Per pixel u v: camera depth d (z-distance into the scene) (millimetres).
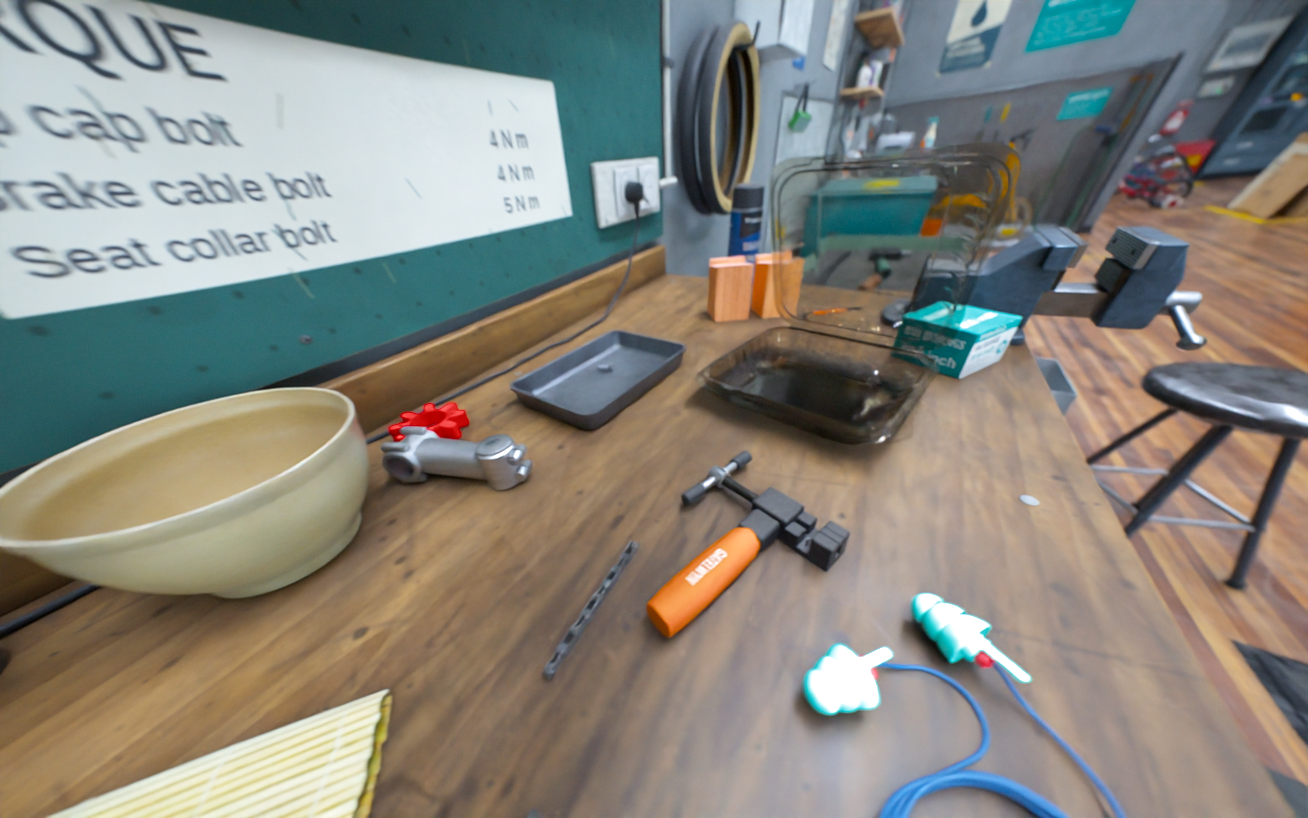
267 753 223
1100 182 4117
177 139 331
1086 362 2354
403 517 370
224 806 210
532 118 596
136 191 320
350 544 348
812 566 305
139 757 238
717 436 448
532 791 209
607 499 374
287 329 406
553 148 641
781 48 1162
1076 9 4111
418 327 514
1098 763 213
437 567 322
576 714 234
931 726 224
